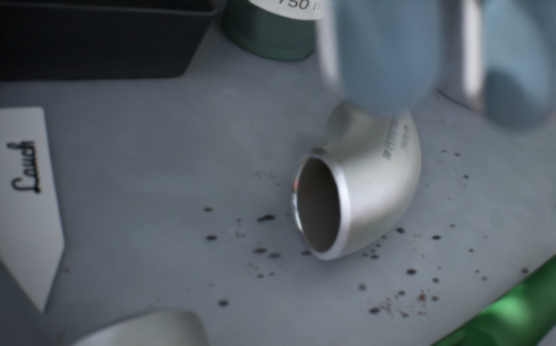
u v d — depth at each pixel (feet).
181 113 0.787
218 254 0.599
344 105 0.788
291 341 0.542
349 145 0.652
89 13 0.650
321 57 1.146
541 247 0.885
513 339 0.562
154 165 0.673
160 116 0.760
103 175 0.619
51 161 0.599
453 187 0.932
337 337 0.570
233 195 0.692
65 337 0.437
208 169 0.712
